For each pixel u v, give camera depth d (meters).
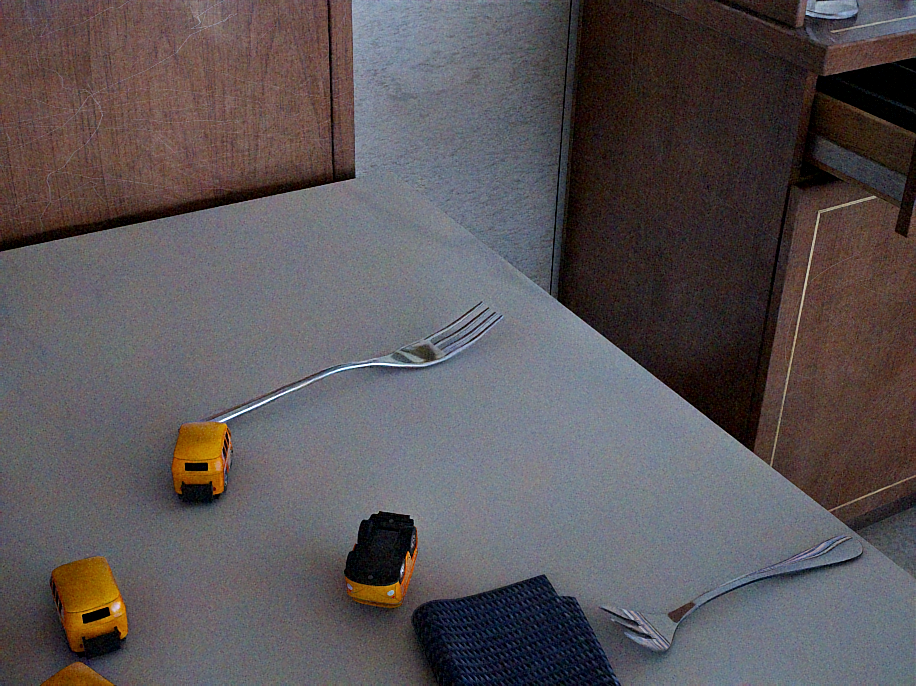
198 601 0.558
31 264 0.823
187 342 0.744
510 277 0.822
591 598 0.565
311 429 0.671
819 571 0.584
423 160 1.753
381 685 0.518
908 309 1.710
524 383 0.714
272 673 0.522
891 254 1.633
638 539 0.600
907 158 1.368
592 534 0.603
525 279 0.821
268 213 0.896
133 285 0.802
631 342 1.869
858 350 1.696
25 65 0.812
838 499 1.846
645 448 0.664
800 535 0.606
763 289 1.583
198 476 0.607
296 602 0.558
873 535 2.035
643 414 0.691
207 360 0.728
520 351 0.744
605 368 0.730
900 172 1.381
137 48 0.844
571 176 1.900
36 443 0.655
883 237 1.607
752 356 1.633
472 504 0.620
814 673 0.529
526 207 1.888
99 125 0.855
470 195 1.824
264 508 0.614
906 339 1.742
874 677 0.528
